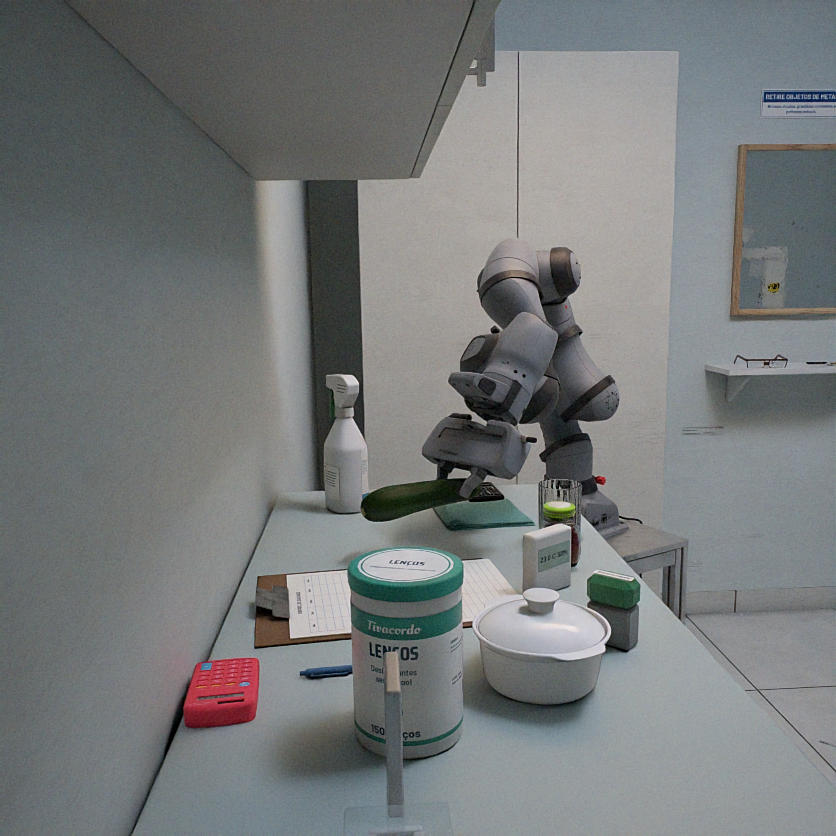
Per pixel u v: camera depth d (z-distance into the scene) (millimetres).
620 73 2318
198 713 742
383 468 2471
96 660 572
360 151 1160
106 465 605
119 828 612
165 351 788
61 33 539
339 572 1133
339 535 1317
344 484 1426
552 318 1738
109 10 560
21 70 474
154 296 753
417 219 2351
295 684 824
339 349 2858
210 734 734
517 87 2307
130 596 655
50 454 501
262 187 1552
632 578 884
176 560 808
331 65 708
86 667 553
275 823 610
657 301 2439
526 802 630
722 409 2989
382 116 924
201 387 949
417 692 677
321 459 2922
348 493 1429
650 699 783
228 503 1102
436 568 697
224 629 960
